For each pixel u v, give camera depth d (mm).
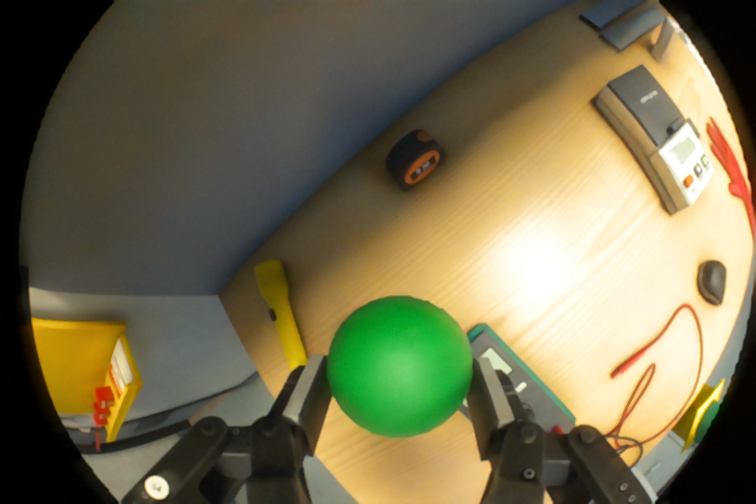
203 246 329
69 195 126
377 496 328
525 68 341
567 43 322
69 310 212
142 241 241
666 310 249
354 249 382
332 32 207
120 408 286
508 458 55
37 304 132
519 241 324
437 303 343
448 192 355
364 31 225
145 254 258
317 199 408
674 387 221
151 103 148
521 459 54
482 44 336
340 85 271
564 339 293
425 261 354
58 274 149
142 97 137
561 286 302
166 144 188
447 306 340
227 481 58
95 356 285
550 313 303
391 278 363
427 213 360
